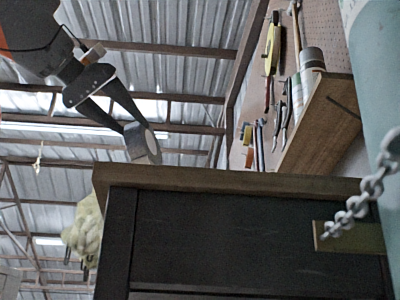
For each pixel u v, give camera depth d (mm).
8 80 5034
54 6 795
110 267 701
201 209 768
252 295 821
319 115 1086
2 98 5565
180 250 728
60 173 8620
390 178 458
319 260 737
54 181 8786
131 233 731
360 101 555
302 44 1661
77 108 916
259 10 3065
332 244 570
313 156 1254
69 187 8954
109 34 3997
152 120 6069
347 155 1217
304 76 1157
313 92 1017
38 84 4757
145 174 772
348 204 478
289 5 1913
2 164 8195
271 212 774
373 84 514
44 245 10377
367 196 441
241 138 2784
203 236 743
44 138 7140
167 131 4615
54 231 9982
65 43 819
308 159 1270
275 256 735
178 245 732
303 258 736
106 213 746
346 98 1027
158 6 3549
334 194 781
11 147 7665
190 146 7121
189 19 3756
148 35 3976
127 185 772
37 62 803
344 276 726
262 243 744
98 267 699
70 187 8951
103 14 3700
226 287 707
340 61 1246
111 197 761
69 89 876
